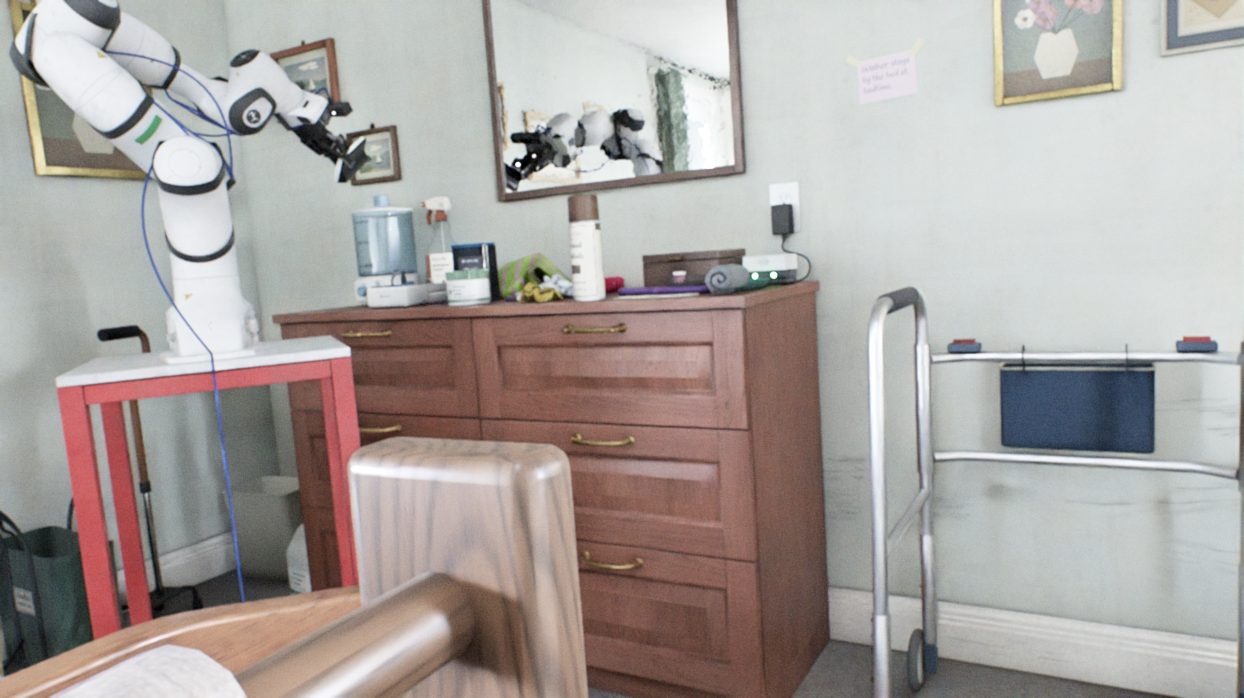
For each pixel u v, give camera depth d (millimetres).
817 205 1913
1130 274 1630
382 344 2004
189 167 1423
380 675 175
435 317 1894
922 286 1824
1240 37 1489
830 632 2022
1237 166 1525
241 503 2671
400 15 2439
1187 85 1546
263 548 2675
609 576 1776
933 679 1806
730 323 1553
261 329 2928
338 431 1494
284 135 2747
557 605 200
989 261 1751
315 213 2724
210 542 2752
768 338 1657
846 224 1887
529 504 193
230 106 1817
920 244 1814
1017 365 1706
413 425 1989
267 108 1855
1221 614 1631
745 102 1964
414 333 1948
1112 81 1587
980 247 1756
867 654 1935
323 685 164
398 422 2012
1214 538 1620
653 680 1785
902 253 1835
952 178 1765
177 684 138
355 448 1507
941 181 1776
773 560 1678
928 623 1731
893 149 1815
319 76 2623
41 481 2323
